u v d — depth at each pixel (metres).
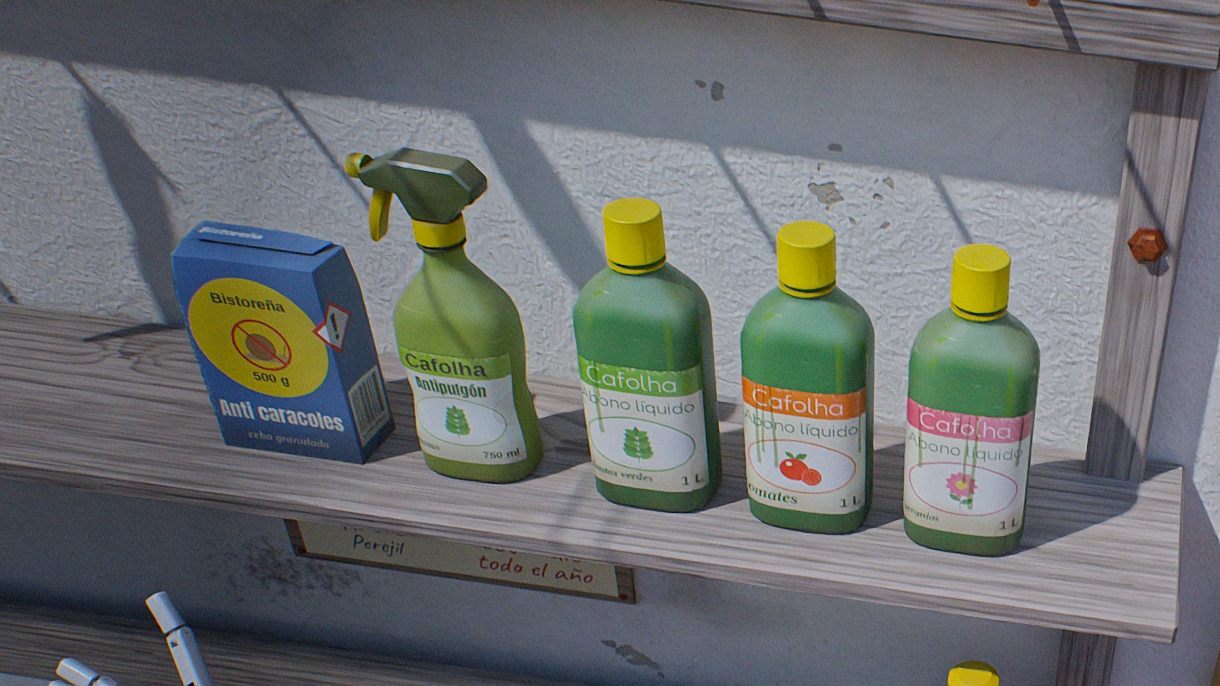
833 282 0.911
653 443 0.965
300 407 0.993
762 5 0.873
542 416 1.090
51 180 1.081
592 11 0.949
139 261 1.119
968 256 0.883
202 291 0.940
